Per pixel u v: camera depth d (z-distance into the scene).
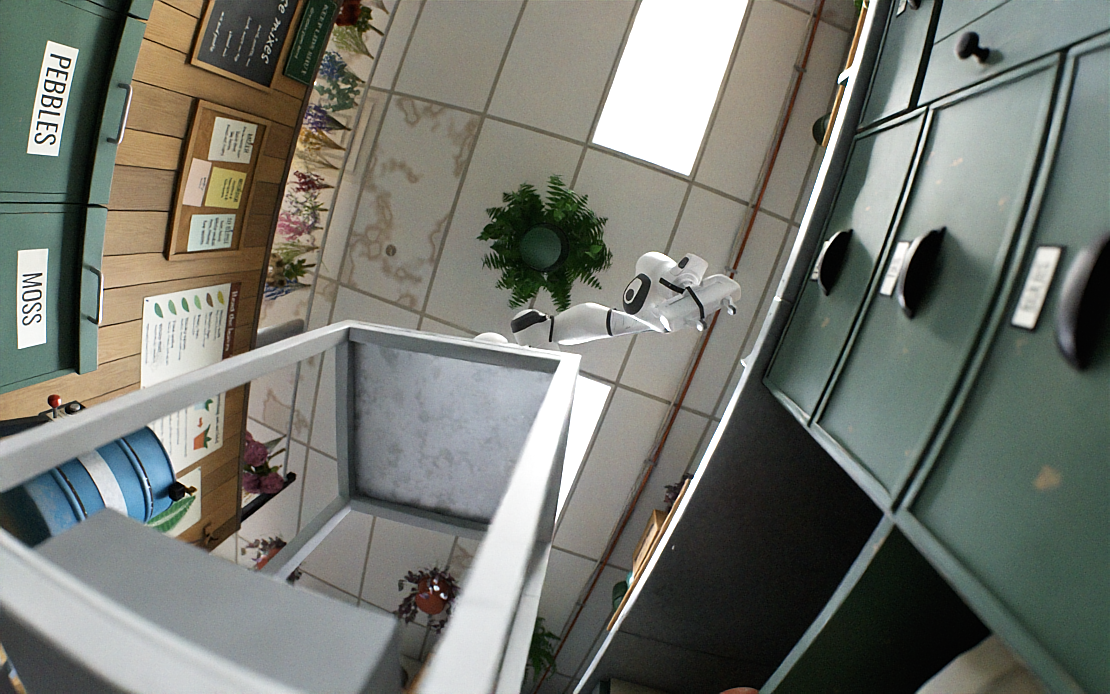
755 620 0.854
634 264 2.581
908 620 0.395
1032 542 0.207
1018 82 0.305
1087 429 0.194
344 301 2.823
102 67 0.613
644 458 2.804
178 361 1.710
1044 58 0.276
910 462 0.346
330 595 3.370
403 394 0.824
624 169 2.482
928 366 0.367
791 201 2.405
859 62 0.631
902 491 0.345
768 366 0.738
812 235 0.697
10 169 0.518
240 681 0.161
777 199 2.413
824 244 0.666
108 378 1.356
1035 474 0.223
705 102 2.345
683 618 0.869
